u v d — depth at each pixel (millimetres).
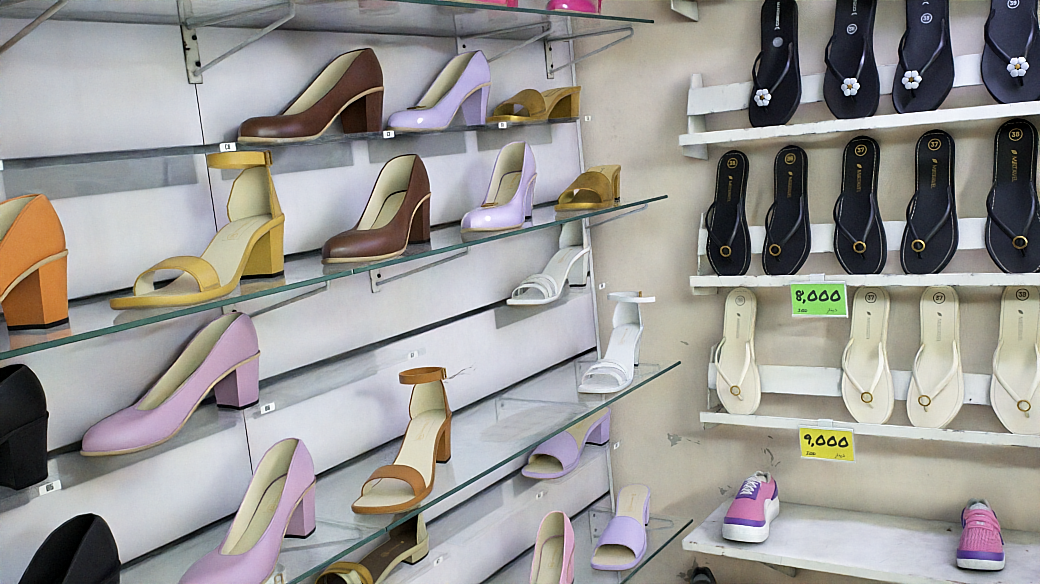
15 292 930
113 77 1152
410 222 1319
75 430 1113
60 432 1099
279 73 1361
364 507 1234
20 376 984
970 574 1558
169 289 1042
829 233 1721
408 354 1430
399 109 1567
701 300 1946
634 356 1883
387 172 1391
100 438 1061
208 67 1225
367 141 1506
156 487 1200
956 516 1753
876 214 1670
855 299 1751
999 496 1707
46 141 1085
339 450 1457
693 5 1828
